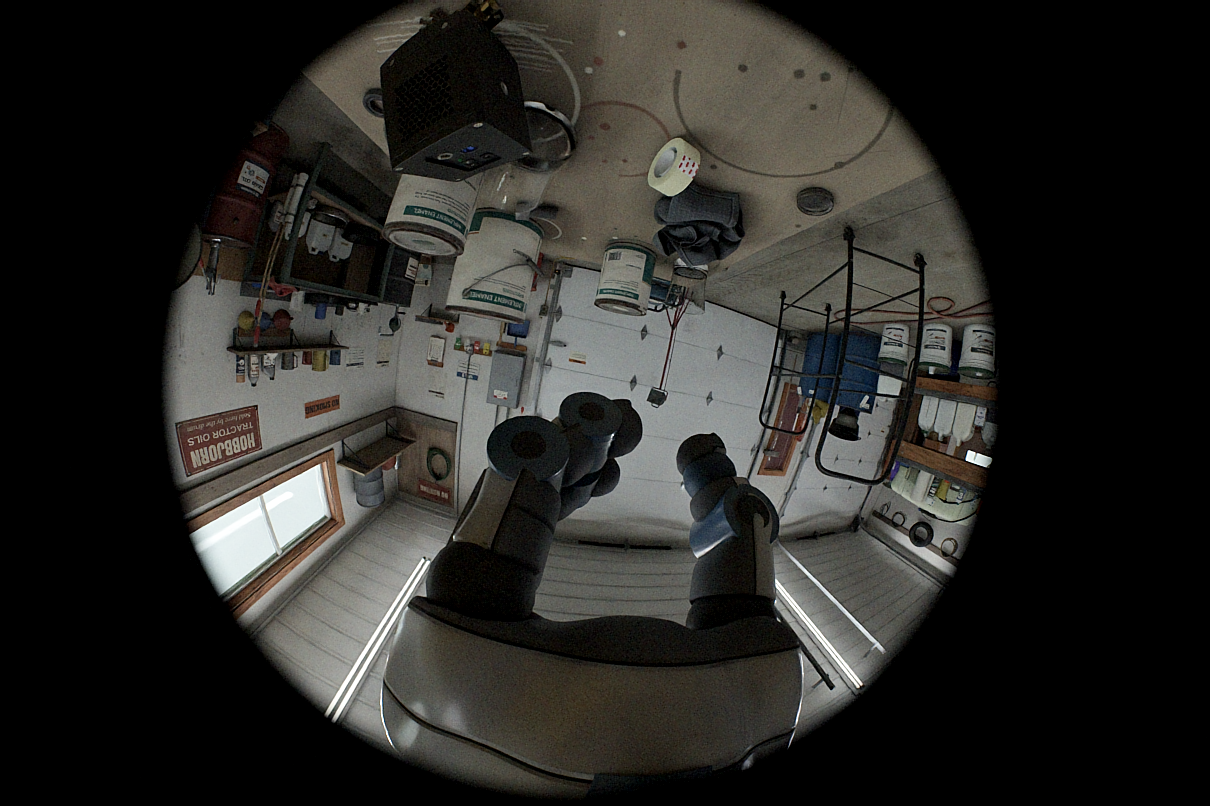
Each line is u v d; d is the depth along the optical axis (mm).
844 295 1432
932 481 949
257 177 501
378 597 1621
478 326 2938
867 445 3445
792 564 2993
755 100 103
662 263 504
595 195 307
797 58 58
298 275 1223
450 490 3197
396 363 2917
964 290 533
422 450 3109
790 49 54
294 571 1214
